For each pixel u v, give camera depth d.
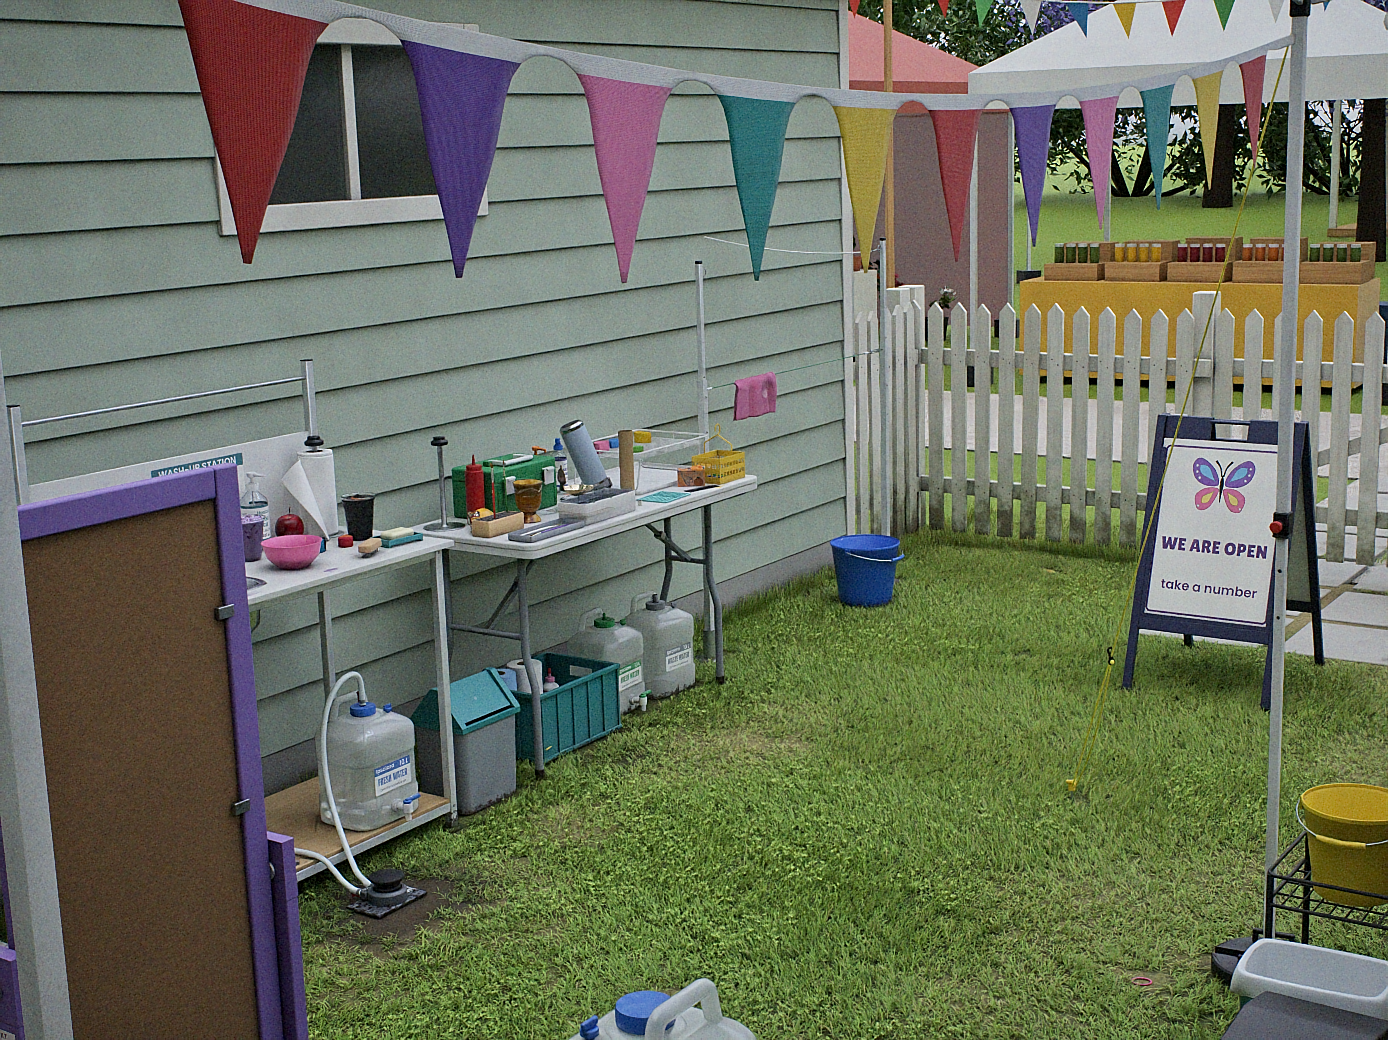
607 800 5.222
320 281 5.223
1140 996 3.947
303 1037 2.593
